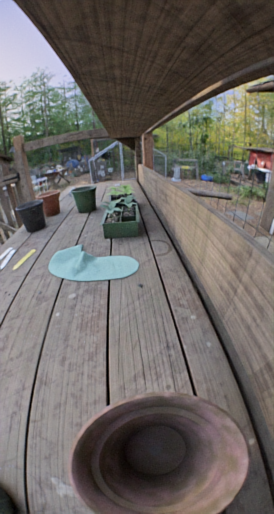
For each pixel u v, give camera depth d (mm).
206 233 276
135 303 284
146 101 297
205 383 162
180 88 212
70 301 290
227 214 2963
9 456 61
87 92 213
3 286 320
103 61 118
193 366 184
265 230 2372
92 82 175
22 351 198
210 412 75
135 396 88
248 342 166
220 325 255
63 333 233
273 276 132
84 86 185
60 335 229
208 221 263
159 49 97
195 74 151
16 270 371
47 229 576
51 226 597
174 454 90
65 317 260
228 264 215
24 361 184
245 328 175
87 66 125
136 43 86
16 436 90
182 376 174
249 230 2378
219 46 75
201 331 228
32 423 112
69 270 354
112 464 65
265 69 128
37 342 215
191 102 415
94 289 316
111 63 126
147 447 99
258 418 116
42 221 578
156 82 192
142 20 51
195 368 181
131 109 363
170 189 459
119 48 94
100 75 156
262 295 148
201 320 245
